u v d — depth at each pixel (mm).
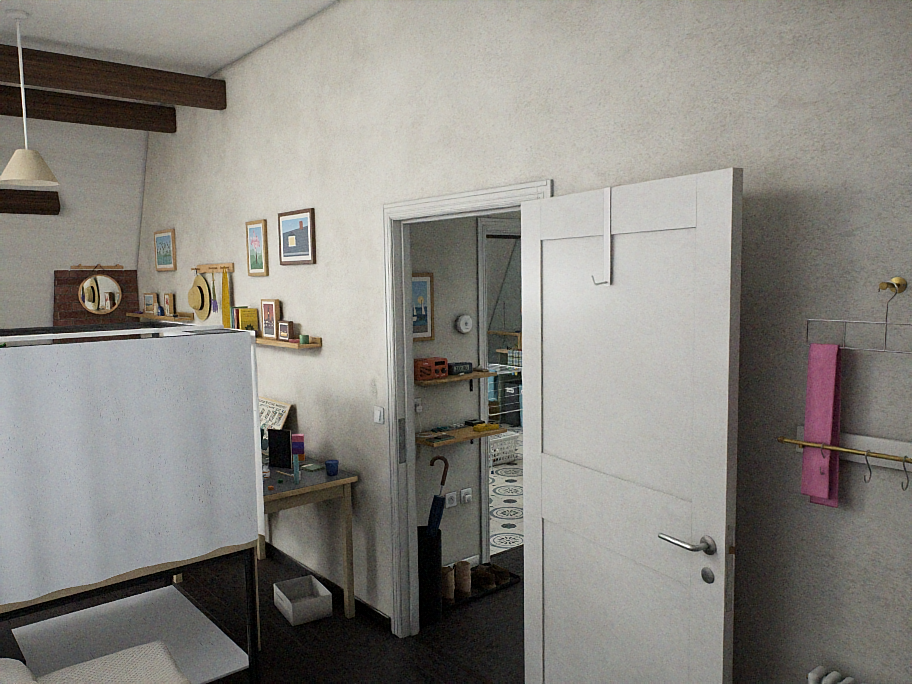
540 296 2580
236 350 2765
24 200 5601
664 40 2240
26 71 4021
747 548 2153
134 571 2602
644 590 2227
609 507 2330
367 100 3500
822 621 1998
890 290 1807
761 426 2092
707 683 2020
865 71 1813
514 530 5106
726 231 1871
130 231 6270
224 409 2756
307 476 3777
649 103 2298
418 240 4053
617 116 2395
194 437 2681
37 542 2376
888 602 1864
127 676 2140
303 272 4116
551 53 2592
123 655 2246
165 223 5805
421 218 3320
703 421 1975
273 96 4236
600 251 2305
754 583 2144
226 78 4716
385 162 3423
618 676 2357
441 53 3054
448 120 3052
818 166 1917
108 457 2509
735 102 2079
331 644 3563
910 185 1756
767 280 2046
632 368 2212
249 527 2846
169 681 2120
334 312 3886
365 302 3645
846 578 1940
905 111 1752
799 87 1939
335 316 3881
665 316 2083
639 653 2264
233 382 2764
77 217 5958
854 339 1880
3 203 5502
